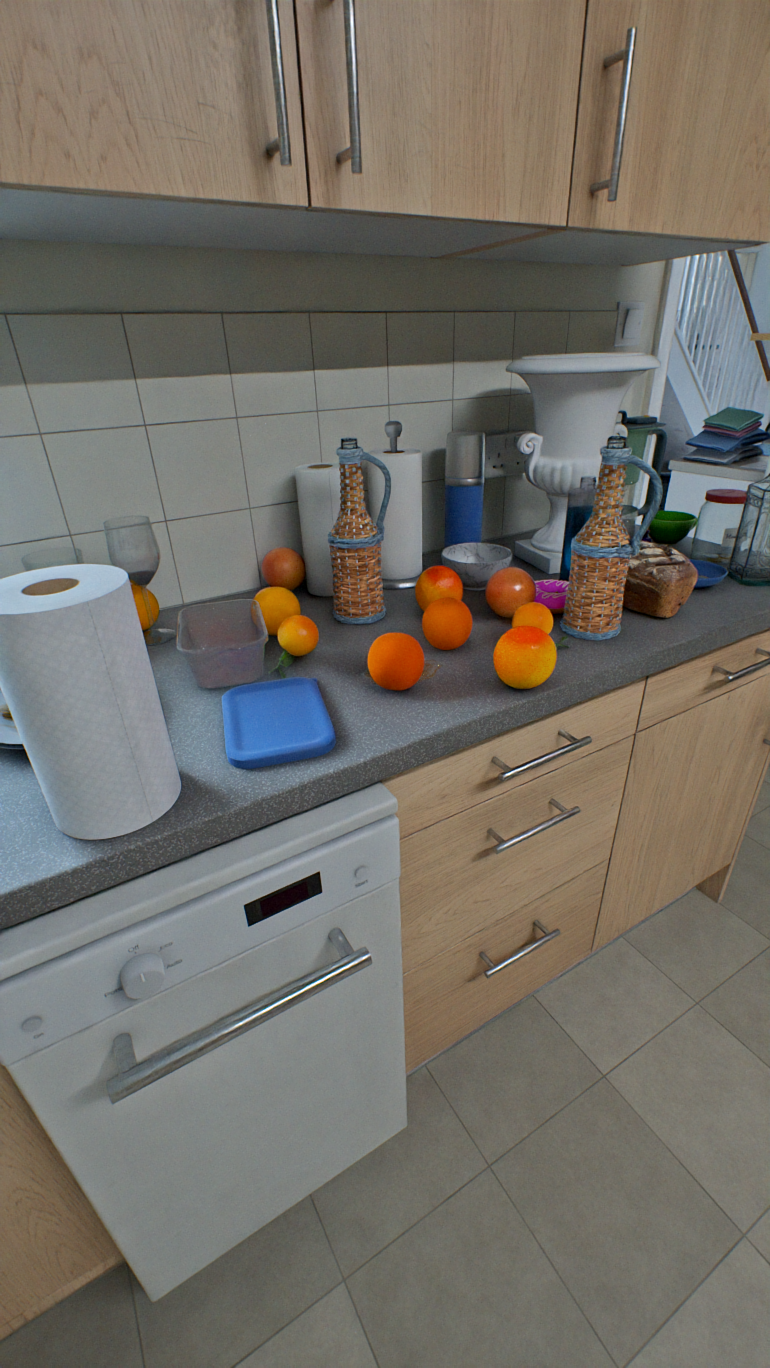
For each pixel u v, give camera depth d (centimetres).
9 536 93.2
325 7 61.7
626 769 105.8
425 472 126.3
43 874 53.6
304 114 64.6
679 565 95.0
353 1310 94.4
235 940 65.4
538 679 76.1
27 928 55.9
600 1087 121.5
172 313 92.1
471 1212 104.6
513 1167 110.1
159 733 58.0
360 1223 103.8
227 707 75.7
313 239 87.0
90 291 86.5
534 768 91.4
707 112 89.5
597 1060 126.1
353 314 105.8
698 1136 113.4
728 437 233.9
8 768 68.0
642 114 84.4
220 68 59.5
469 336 118.7
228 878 62.0
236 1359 90.2
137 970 57.8
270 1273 98.5
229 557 112.3
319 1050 83.0
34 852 56.1
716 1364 88.1
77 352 88.1
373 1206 105.8
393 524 110.9
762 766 136.9
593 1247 100.0
